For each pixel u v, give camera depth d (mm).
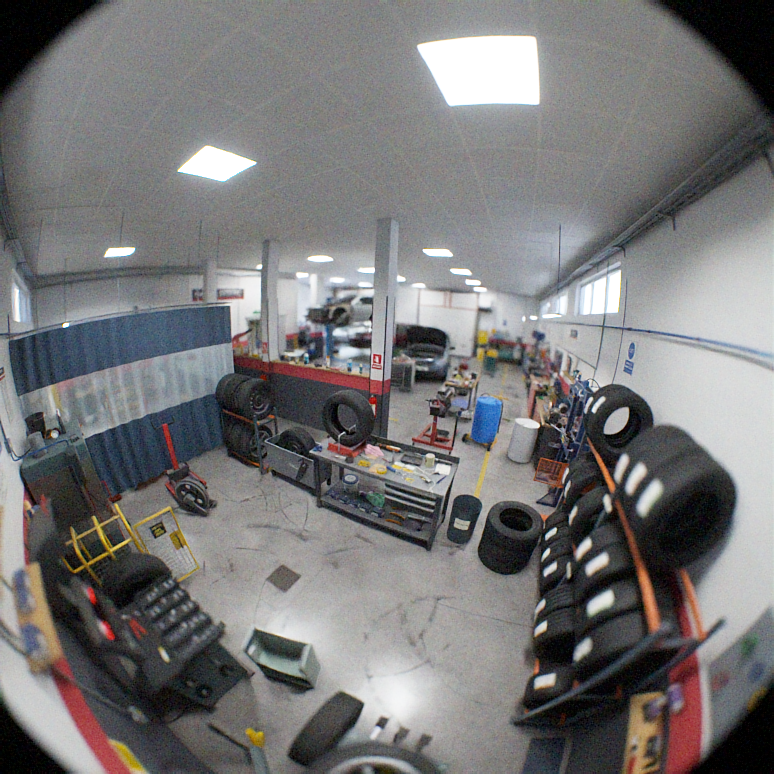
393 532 3085
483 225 3617
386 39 556
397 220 3886
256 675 1291
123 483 2791
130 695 562
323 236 4985
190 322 3518
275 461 3814
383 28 476
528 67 568
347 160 1992
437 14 351
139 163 1214
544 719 838
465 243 4901
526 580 2282
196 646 898
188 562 2038
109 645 456
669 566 699
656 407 1632
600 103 600
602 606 858
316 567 2507
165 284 6221
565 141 1131
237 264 7608
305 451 3609
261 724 890
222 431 4445
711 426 865
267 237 4754
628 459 1132
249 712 961
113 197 1551
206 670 948
